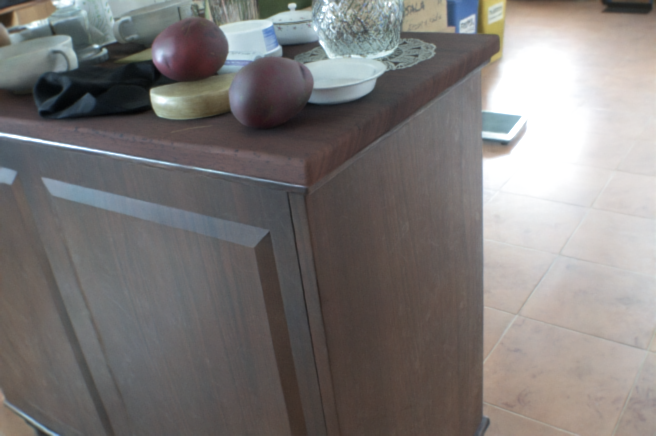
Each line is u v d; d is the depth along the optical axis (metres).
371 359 0.763
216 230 0.682
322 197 0.617
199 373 0.834
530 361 1.514
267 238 0.645
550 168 2.449
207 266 0.717
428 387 0.937
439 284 0.904
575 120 2.868
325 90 0.664
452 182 0.882
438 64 0.781
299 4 2.887
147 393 0.950
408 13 2.912
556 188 2.295
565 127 2.806
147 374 0.921
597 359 1.488
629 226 2.003
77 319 0.985
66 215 0.848
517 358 1.530
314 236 0.616
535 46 4.104
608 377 1.431
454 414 1.060
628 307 1.645
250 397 0.790
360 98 0.693
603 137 2.660
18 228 0.952
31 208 0.909
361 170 0.670
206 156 0.620
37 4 4.640
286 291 0.667
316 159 0.564
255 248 0.657
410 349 0.856
